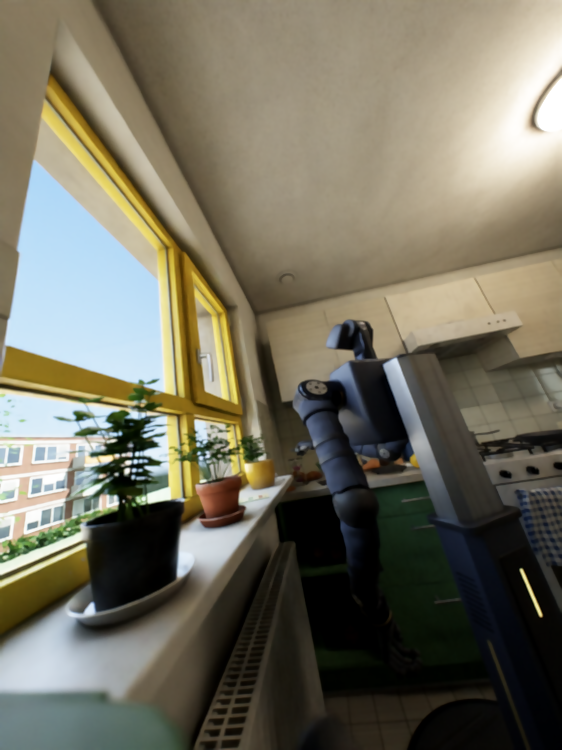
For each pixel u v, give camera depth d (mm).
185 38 704
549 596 458
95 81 565
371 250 1662
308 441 1268
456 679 973
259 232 1377
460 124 1027
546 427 1624
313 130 963
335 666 1001
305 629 788
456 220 1529
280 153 1021
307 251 1575
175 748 61
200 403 836
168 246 967
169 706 343
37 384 358
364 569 518
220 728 345
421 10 725
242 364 1414
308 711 614
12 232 289
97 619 243
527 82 929
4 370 320
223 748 327
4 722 75
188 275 992
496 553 459
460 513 499
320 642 1125
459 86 907
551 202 1515
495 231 1682
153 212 879
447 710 687
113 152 696
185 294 948
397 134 1024
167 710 338
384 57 805
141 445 337
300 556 1290
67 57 527
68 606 265
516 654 417
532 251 1975
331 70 814
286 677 527
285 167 1076
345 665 998
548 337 1489
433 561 1040
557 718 385
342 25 728
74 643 232
